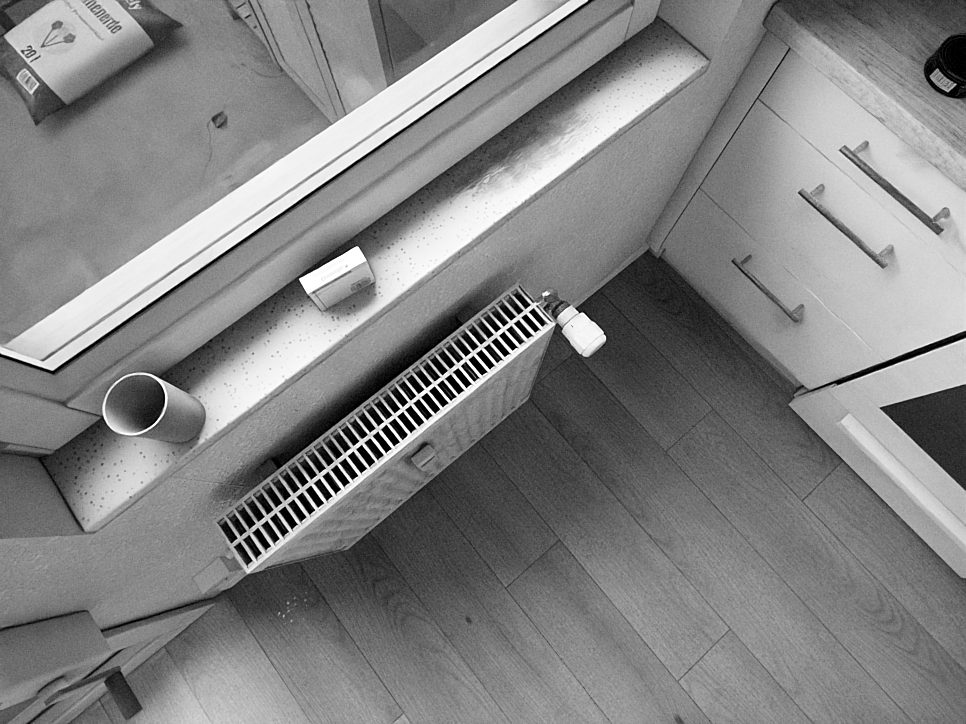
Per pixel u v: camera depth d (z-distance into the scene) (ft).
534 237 3.102
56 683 2.503
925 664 4.642
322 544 3.549
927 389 3.631
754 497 5.014
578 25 2.498
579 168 2.749
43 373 2.007
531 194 2.624
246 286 2.244
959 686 4.597
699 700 4.583
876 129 2.883
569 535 4.940
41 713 4.159
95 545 2.384
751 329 4.863
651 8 2.685
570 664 4.663
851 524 4.945
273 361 2.412
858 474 4.881
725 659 4.664
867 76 2.638
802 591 4.801
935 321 3.335
